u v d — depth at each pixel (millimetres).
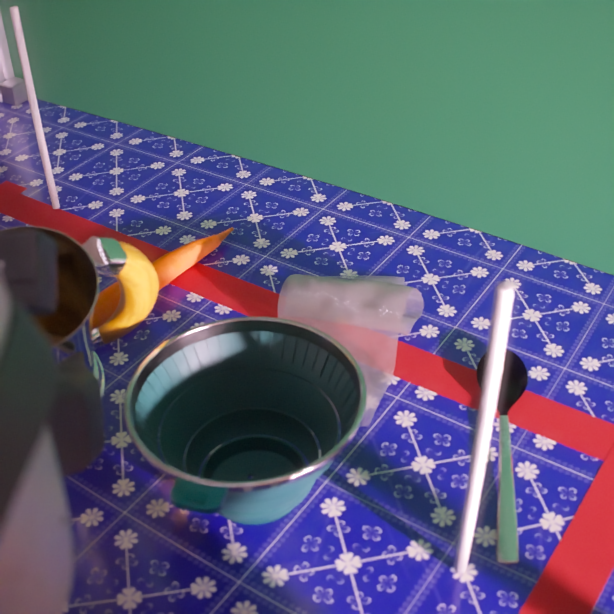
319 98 783
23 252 301
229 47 812
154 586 478
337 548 496
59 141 942
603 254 694
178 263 706
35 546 208
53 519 223
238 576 482
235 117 860
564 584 465
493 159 708
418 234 758
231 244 757
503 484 520
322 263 728
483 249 736
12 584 199
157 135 939
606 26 585
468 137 711
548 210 703
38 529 210
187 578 482
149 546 501
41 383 198
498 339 363
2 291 198
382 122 756
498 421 572
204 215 798
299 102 800
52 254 319
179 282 715
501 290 347
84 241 772
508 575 473
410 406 588
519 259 722
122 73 923
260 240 760
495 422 572
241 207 807
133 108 945
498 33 641
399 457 551
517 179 705
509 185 713
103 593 474
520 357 623
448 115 711
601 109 624
